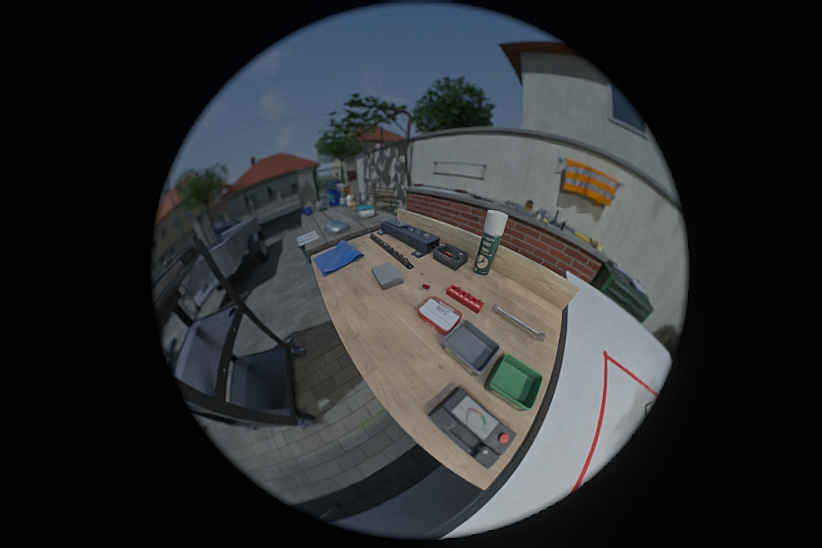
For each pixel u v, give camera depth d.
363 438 0.445
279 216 2.614
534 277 0.315
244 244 1.282
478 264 0.370
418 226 0.586
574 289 0.231
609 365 0.157
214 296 0.939
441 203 1.698
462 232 0.441
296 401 0.515
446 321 0.249
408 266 0.411
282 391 0.432
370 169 3.093
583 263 0.752
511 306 0.297
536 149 0.845
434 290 0.340
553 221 0.912
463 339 0.236
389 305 0.300
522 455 0.094
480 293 0.333
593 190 0.570
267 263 1.791
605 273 0.552
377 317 0.274
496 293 0.332
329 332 1.015
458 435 0.108
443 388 0.171
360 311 0.283
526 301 0.306
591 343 0.248
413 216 0.582
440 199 1.680
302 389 0.599
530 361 0.188
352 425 0.500
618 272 0.486
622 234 0.484
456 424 0.121
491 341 0.210
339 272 0.384
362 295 0.319
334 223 0.740
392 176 2.628
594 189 0.559
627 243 0.454
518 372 0.174
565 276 0.580
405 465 0.333
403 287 0.346
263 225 2.360
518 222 1.120
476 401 0.138
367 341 0.231
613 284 0.464
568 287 0.244
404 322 0.268
